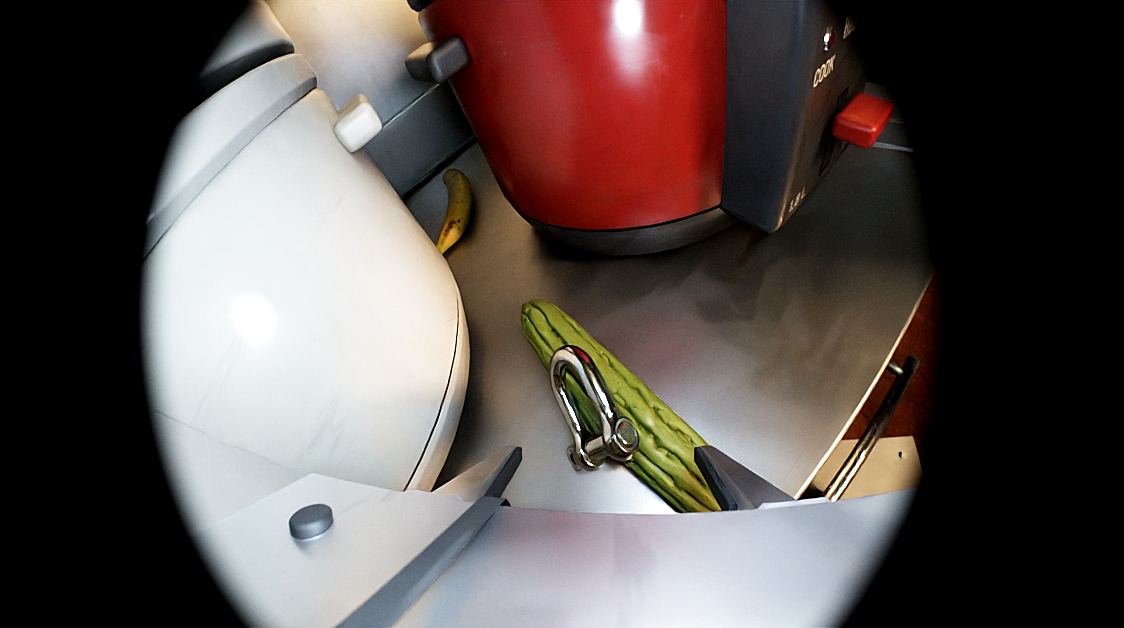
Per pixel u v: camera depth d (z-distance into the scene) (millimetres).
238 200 82
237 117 80
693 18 105
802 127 112
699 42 112
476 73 154
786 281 184
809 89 100
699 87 126
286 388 99
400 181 493
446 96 462
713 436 157
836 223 189
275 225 94
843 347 150
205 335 75
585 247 235
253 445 90
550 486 176
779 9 86
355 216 133
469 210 358
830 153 144
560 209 203
